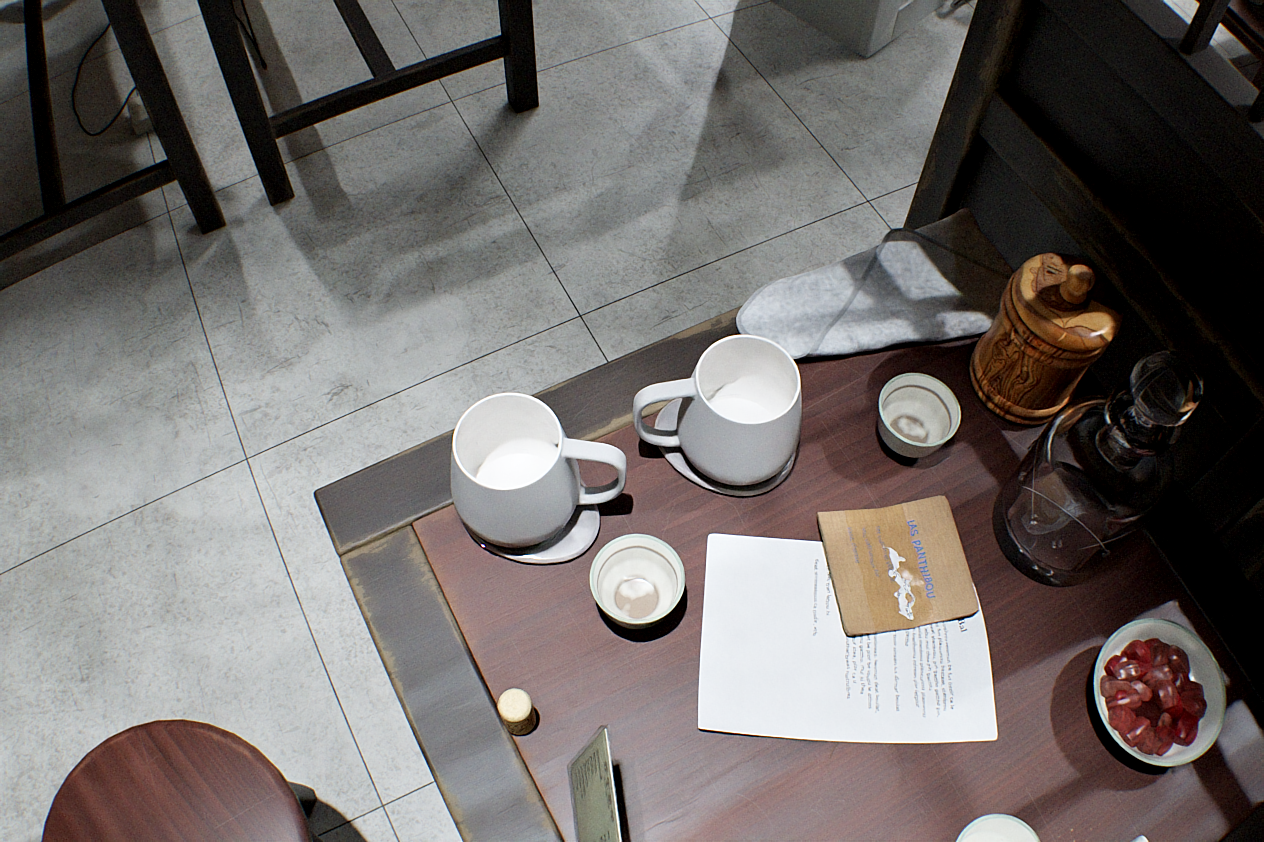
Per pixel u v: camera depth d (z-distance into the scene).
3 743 1.317
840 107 2.018
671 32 2.107
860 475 0.782
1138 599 0.742
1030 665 0.713
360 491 0.754
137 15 1.358
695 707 0.690
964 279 0.874
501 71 2.024
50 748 1.323
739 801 0.660
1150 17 0.733
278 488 1.550
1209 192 0.764
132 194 1.637
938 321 0.836
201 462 1.564
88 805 0.880
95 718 1.352
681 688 0.696
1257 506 0.824
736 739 0.680
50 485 1.528
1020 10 0.850
